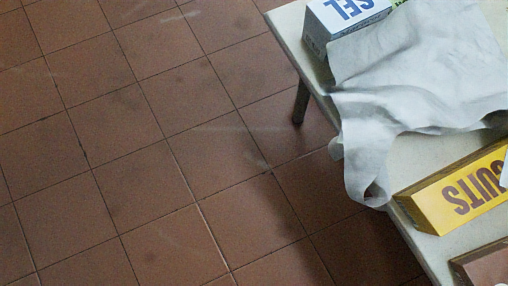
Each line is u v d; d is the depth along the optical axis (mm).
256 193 1214
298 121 1237
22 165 1247
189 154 1254
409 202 435
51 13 1423
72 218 1194
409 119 467
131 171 1238
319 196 1209
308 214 1193
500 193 420
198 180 1228
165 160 1249
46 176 1236
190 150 1258
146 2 1434
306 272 1141
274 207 1200
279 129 1278
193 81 1334
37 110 1305
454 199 418
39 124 1290
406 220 482
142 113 1299
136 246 1167
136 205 1205
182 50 1371
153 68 1350
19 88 1331
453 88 518
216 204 1204
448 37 546
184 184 1224
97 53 1370
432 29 547
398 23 519
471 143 512
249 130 1278
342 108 487
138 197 1213
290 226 1182
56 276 1143
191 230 1181
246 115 1294
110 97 1318
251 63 1353
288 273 1141
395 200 485
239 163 1244
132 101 1313
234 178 1229
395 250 1158
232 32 1392
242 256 1156
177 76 1340
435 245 473
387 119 479
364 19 457
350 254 1156
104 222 1190
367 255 1154
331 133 1272
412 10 537
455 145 511
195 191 1217
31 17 1418
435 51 546
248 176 1230
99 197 1214
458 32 545
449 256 469
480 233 477
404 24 523
